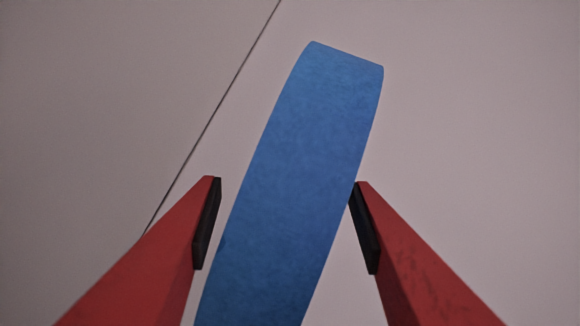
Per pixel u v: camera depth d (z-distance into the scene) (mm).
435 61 349
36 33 117
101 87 158
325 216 91
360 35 354
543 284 274
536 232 290
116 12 149
